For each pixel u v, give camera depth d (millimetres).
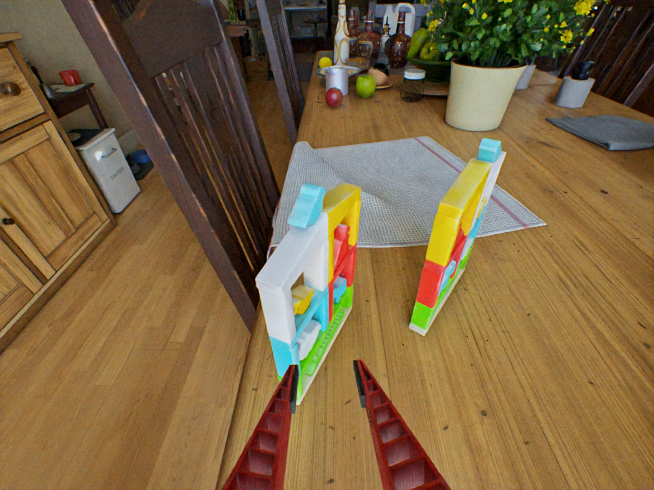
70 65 2097
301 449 286
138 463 929
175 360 1183
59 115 1600
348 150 788
